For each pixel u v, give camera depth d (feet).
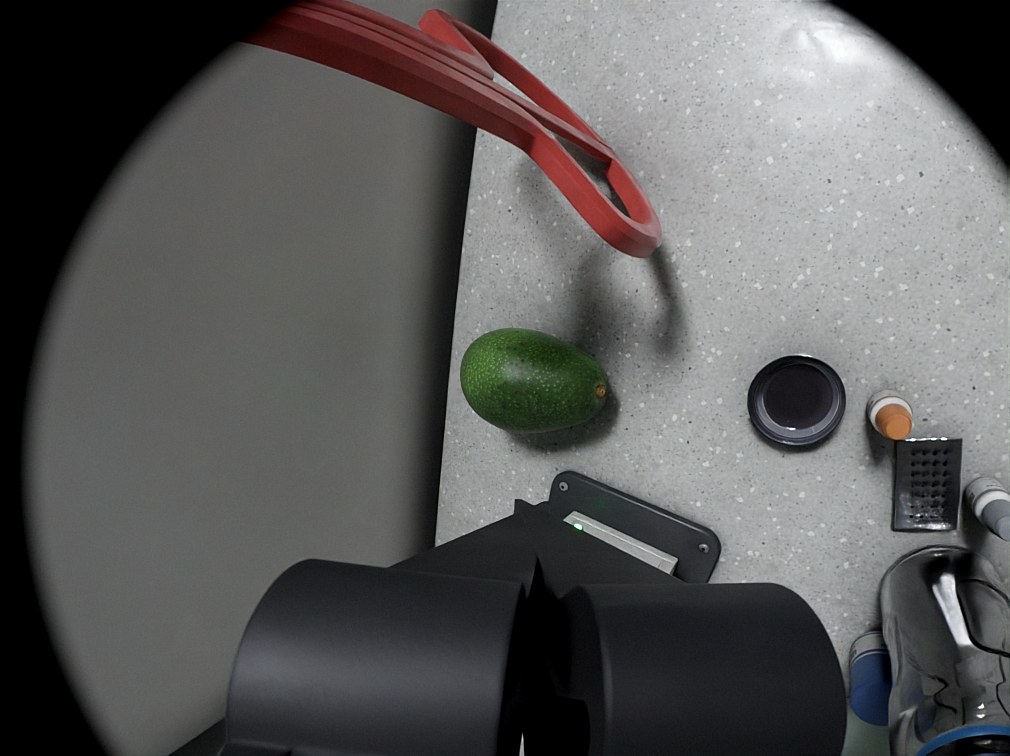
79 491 0.635
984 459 0.720
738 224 0.803
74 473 0.620
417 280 1.113
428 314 1.190
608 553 0.228
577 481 1.114
